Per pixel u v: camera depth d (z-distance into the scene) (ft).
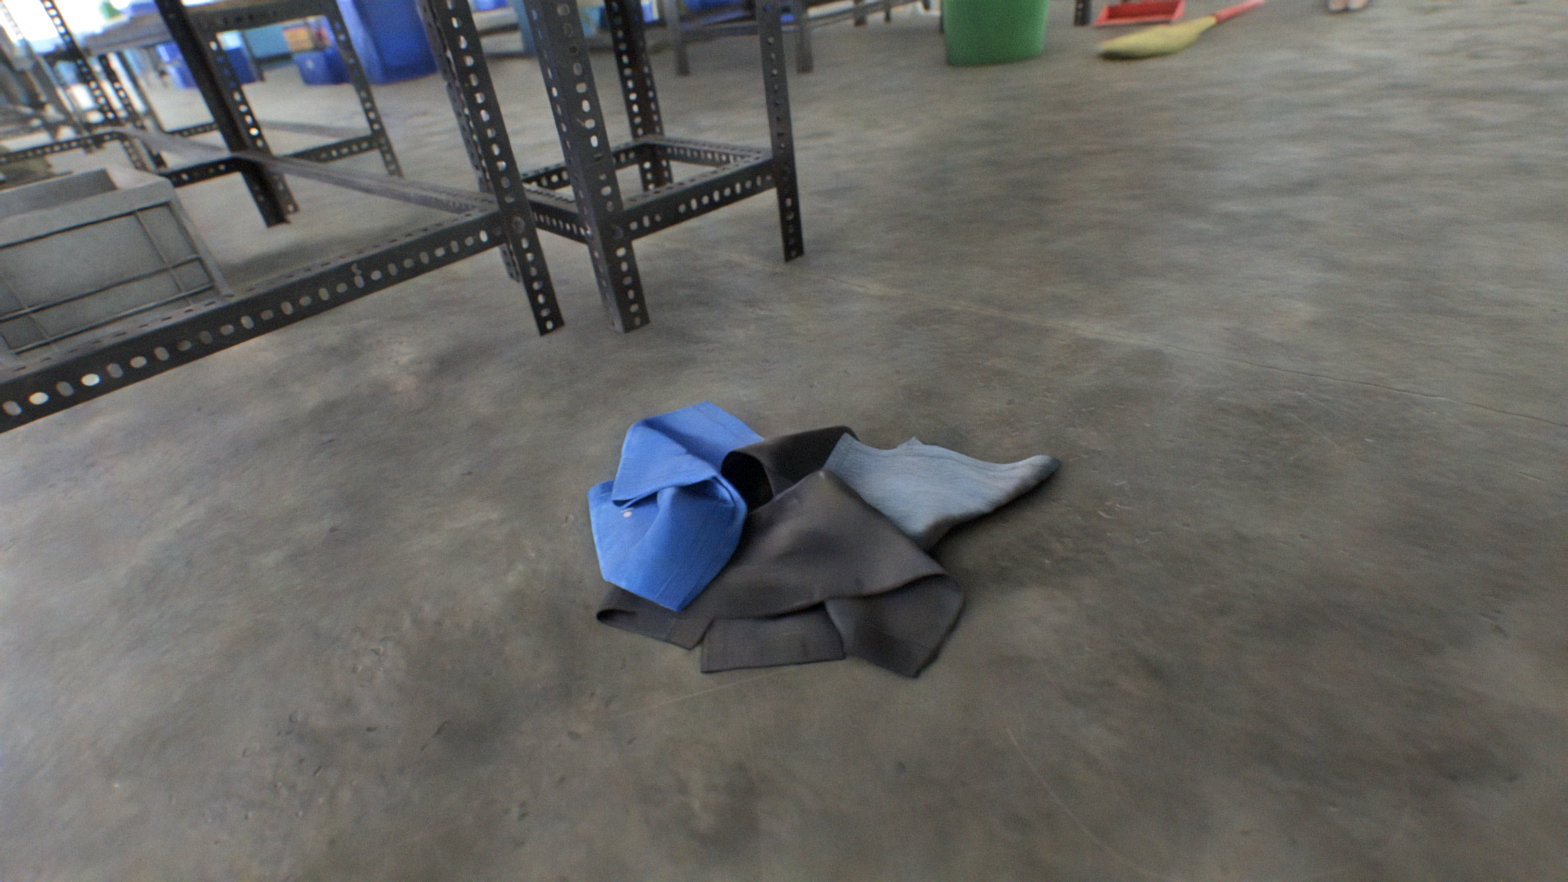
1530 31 5.428
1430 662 1.363
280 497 2.393
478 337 3.291
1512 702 1.280
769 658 1.566
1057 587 1.634
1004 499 1.851
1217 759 1.267
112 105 8.717
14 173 10.863
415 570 1.988
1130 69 6.263
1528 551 1.541
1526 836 1.107
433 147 7.849
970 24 7.217
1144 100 5.279
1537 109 3.922
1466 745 1.230
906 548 1.679
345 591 1.955
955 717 1.402
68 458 2.841
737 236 3.977
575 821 1.332
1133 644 1.483
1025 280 3.004
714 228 4.150
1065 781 1.271
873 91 7.056
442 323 3.496
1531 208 2.919
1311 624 1.466
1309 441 1.929
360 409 2.849
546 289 3.155
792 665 1.555
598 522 2.033
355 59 6.021
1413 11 6.701
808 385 2.531
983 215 3.722
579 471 2.281
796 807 1.298
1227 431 2.010
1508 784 1.171
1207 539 1.692
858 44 10.255
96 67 48.027
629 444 2.247
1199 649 1.453
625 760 1.421
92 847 1.422
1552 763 1.188
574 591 1.835
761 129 6.277
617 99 8.976
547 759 1.447
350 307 3.871
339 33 5.890
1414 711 1.290
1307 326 2.408
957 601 1.616
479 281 3.938
